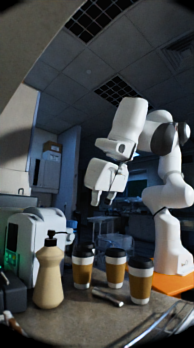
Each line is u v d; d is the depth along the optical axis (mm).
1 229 518
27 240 411
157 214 717
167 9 1352
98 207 7657
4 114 982
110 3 1361
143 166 6298
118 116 428
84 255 433
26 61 281
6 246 458
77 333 246
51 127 4124
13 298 279
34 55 269
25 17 198
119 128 422
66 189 3713
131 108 414
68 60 2109
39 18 202
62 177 3942
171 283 538
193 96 2690
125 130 416
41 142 4158
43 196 3991
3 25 205
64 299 364
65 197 3681
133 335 240
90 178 370
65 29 1636
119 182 477
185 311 302
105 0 1331
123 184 510
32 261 397
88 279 429
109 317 301
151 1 1292
